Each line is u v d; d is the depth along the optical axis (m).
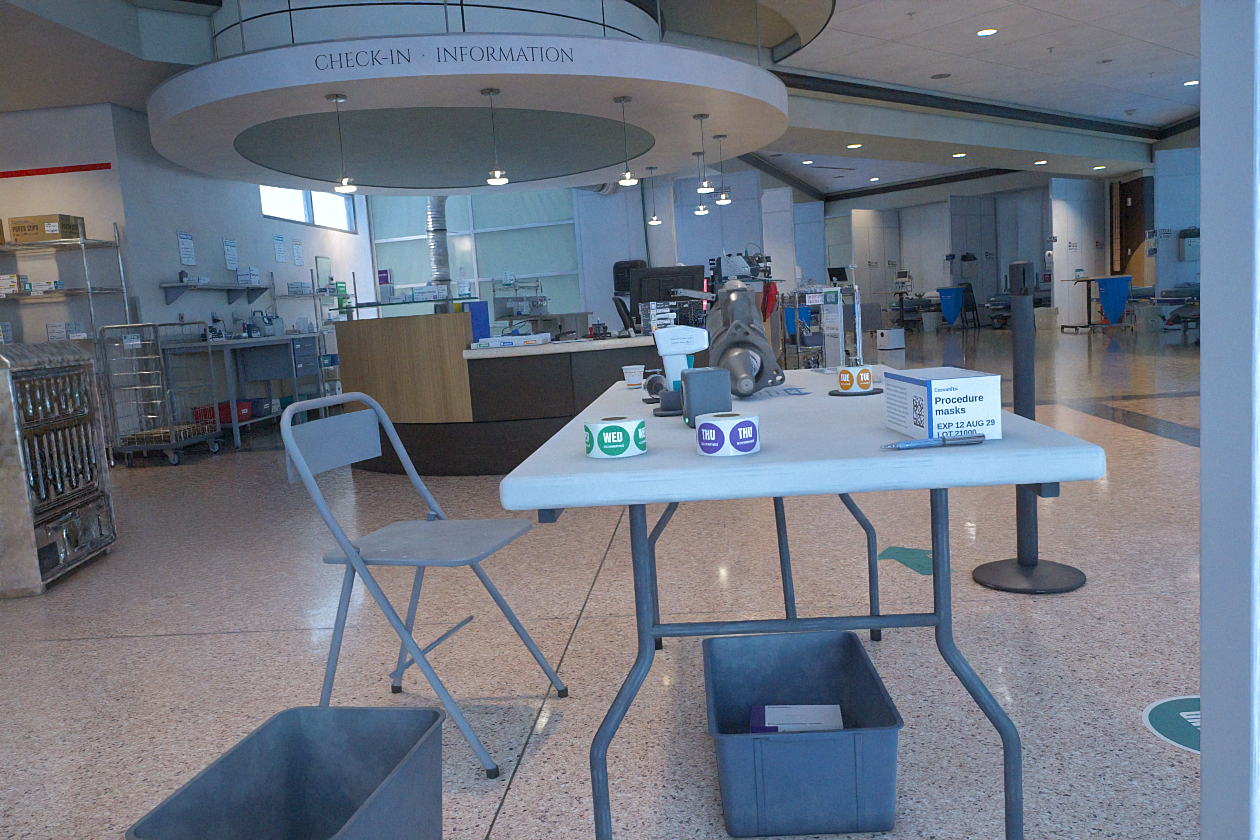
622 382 2.655
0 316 7.726
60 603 3.555
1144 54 10.734
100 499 4.283
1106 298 15.115
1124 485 4.281
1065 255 17.913
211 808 1.259
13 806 2.002
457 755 2.093
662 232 11.577
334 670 2.102
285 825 1.412
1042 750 1.934
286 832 1.413
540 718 2.254
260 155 7.780
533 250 12.235
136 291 7.638
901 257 22.561
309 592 3.469
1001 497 4.214
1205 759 0.689
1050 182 17.458
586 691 2.394
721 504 4.473
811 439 1.376
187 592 3.585
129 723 2.394
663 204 11.527
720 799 1.832
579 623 2.917
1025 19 8.940
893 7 8.264
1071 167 16.542
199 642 2.989
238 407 8.131
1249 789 0.651
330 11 6.134
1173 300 13.392
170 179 8.220
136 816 1.923
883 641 2.593
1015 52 10.213
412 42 5.525
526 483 1.227
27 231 7.167
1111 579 2.982
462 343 5.673
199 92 5.878
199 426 7.651
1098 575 3.030
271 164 8.235
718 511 4.329
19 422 3.631
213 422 8.137
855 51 9.692
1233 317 0.629
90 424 4.234
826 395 1.951
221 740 2.256
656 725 2.173
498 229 12.351
